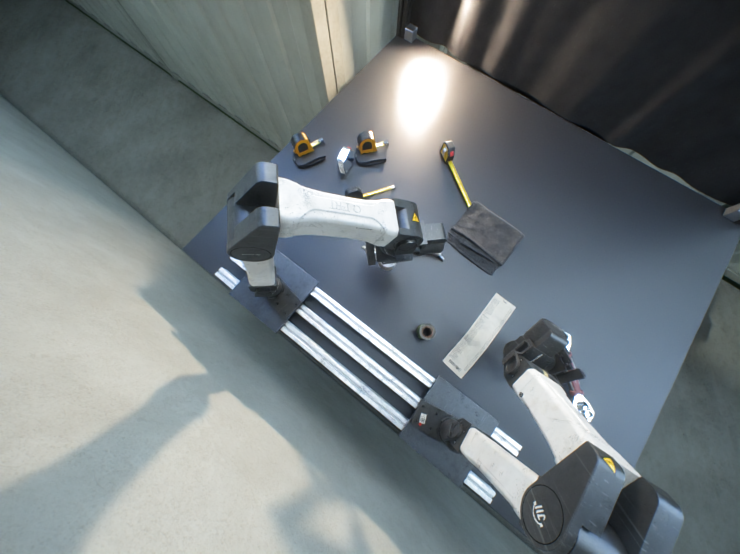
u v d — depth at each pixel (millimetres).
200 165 1882
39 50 2154
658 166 820
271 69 1144
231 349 880
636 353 688
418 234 381
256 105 1532
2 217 619
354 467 760
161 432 412
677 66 640
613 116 796
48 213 809
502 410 656
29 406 315
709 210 787
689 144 736
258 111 1581
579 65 747
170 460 381
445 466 594
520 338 510
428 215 787
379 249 560
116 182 1850
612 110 787
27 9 2270
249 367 855
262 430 603
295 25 848
